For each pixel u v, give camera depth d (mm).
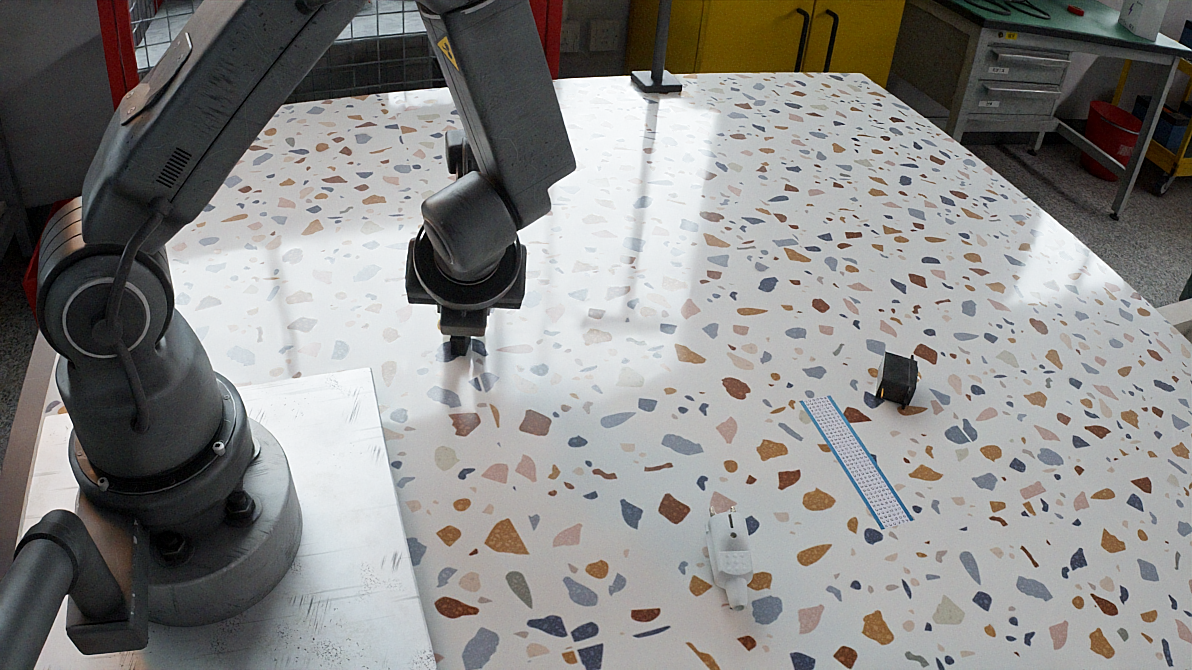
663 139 1022
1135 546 539
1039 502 576
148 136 304
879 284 800
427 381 641
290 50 317
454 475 568
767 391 661
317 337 672
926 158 1062
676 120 1073
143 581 370
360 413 585
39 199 1952
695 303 749
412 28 1530
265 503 457
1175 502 576
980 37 1926
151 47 1444
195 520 423
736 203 905
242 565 426
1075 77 3003
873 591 509
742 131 1064
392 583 474
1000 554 535
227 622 437
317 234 796
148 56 1316
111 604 337
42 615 232
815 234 866
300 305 705
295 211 828
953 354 718
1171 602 494
